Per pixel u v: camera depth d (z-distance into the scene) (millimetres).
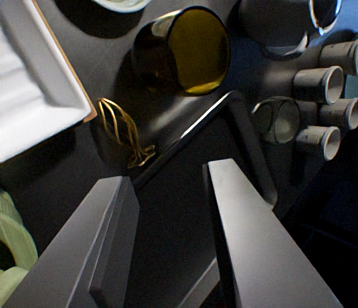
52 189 250
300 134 500
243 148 416
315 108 541
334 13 280
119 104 273
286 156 509
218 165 65
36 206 244
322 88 420
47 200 249
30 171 235
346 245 2187
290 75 458
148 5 270
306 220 2699
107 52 254
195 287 408
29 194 238
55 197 253
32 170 236
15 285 138
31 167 235
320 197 2798
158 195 330
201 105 345
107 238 50
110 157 280
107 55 255
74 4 228
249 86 396
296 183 560
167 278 373
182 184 352
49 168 244
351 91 620
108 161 280
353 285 1946
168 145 325
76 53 237
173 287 385
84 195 271
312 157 581
